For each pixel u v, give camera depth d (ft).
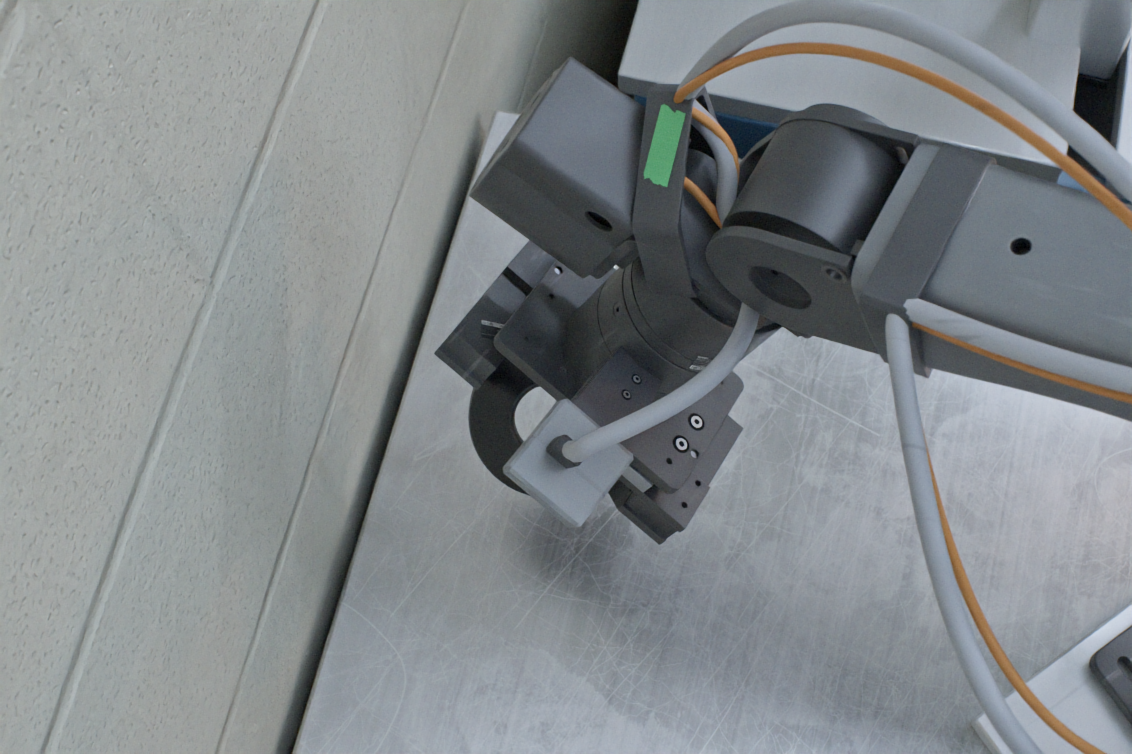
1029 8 3.203
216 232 1.965
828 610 2.763
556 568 2.818
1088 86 3.512
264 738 2.678
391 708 2.739
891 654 2.728
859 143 1.685
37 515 1.634
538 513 2.858
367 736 2.723
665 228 1.822
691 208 1.873
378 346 2.866
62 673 1.780
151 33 1.648
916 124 3.116
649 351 2.024
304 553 2.682
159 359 1.874
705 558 2.811
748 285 1.765
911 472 1.519
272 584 2.535
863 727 2.683
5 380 1.501
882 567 2.787
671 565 2.809
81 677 1.838
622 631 2.769
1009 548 2.786
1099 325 1.483
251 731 2.591
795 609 2.767
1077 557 2.773
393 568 2.834
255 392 2.249
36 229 1.497
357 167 2.493
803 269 1.655
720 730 2.695
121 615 1.924
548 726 2.714
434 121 2.899
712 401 2.259
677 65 3.194
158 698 2.116
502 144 1.991
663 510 2.201
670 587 2.794
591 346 2.106
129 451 1.843
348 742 2.721
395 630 2.791
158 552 2.005
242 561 2.356
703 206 1.864
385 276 2.807
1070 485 2.823
